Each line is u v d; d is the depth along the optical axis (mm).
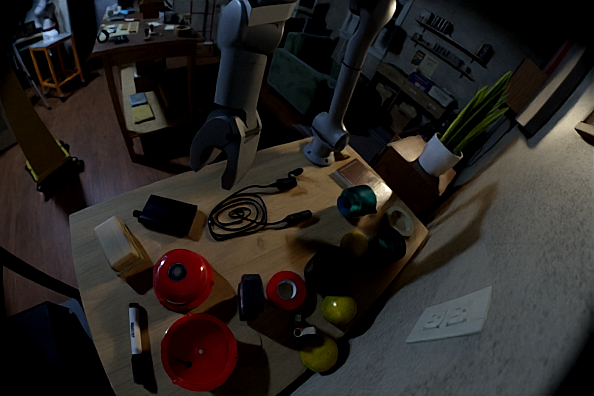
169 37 917
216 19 2682
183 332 247
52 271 715
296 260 438
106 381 319
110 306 263
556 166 213
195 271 314
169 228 375
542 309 95
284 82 2127
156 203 391
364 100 3150
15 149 928
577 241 100
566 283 87
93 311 244
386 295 469
